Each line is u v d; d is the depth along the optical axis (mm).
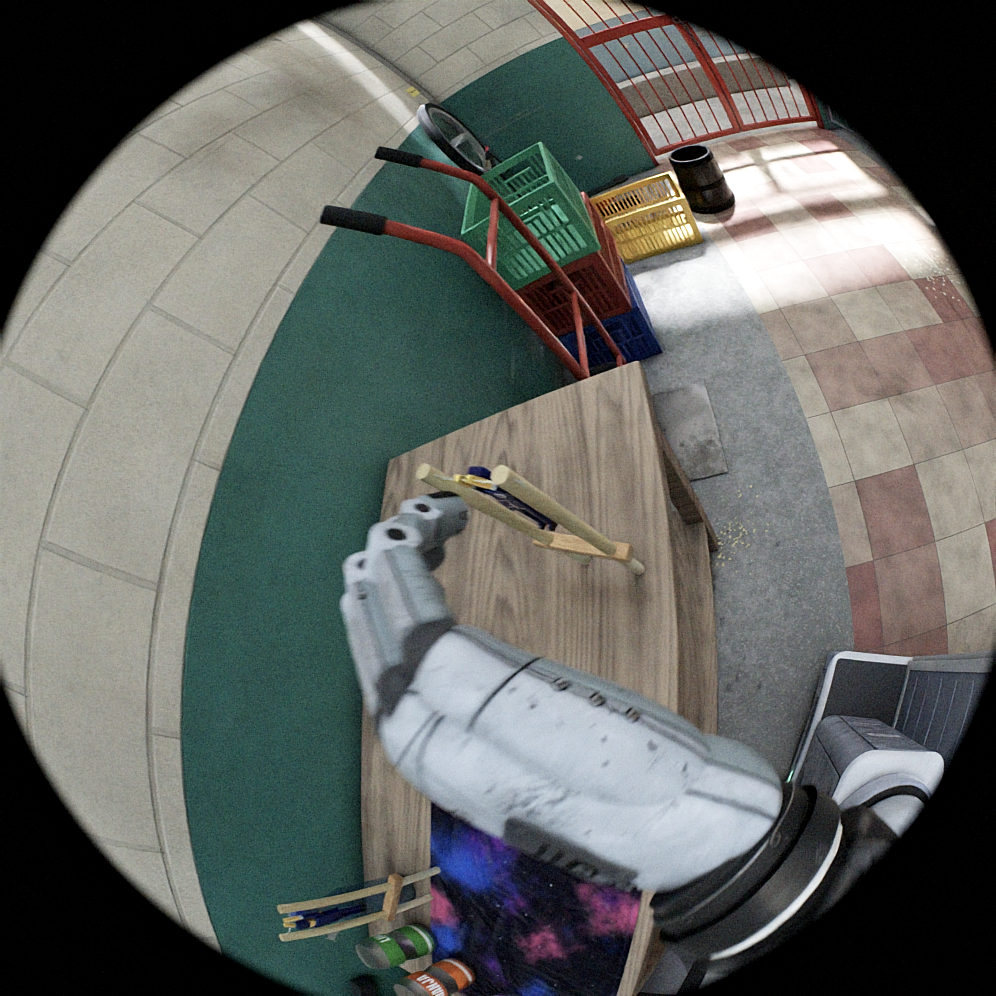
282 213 647
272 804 429
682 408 1320
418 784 106
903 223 720
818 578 876
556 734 77
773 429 1087
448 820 441
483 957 303
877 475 813
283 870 383
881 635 688
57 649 247
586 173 1988
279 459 605
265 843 387
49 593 256
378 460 786
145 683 346
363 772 566
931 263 638
